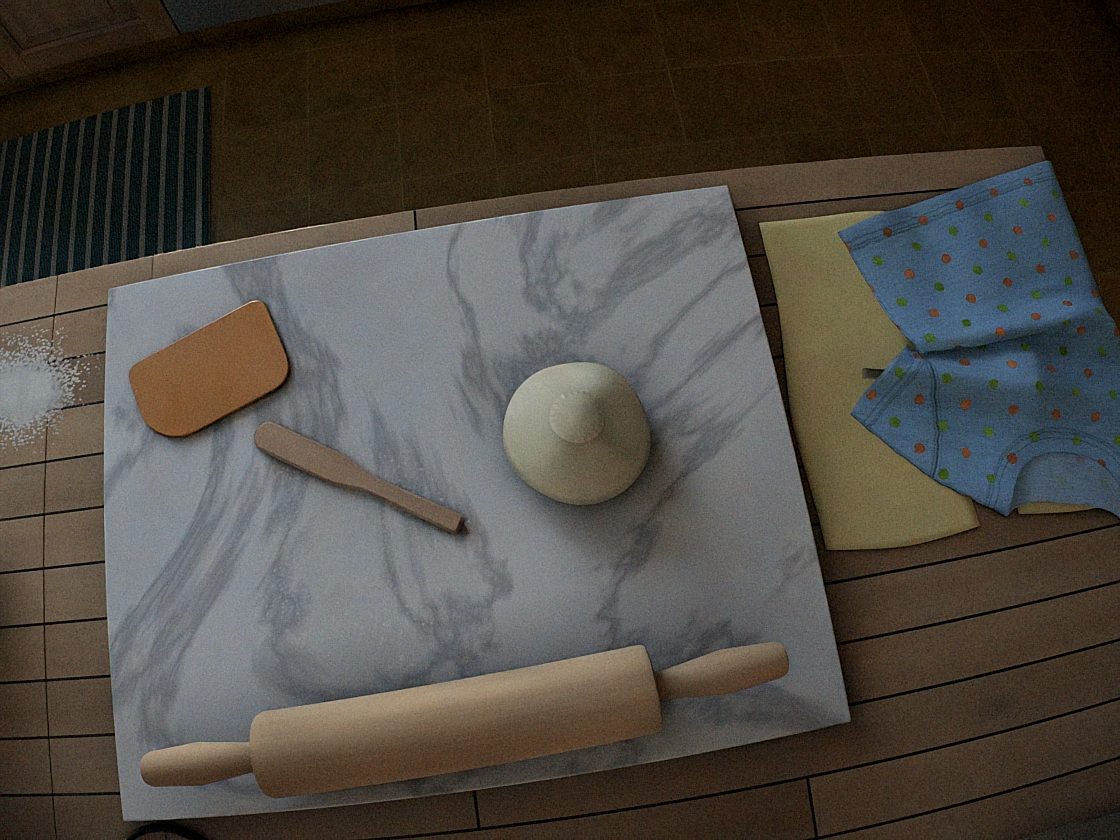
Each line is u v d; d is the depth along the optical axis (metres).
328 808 0.531
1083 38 1.812
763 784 0.531
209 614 0.550
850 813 0.524
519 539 0.563
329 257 0.627
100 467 0.603
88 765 0.538
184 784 0.486
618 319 0.607
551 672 0.494
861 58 1.783
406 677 0.537
